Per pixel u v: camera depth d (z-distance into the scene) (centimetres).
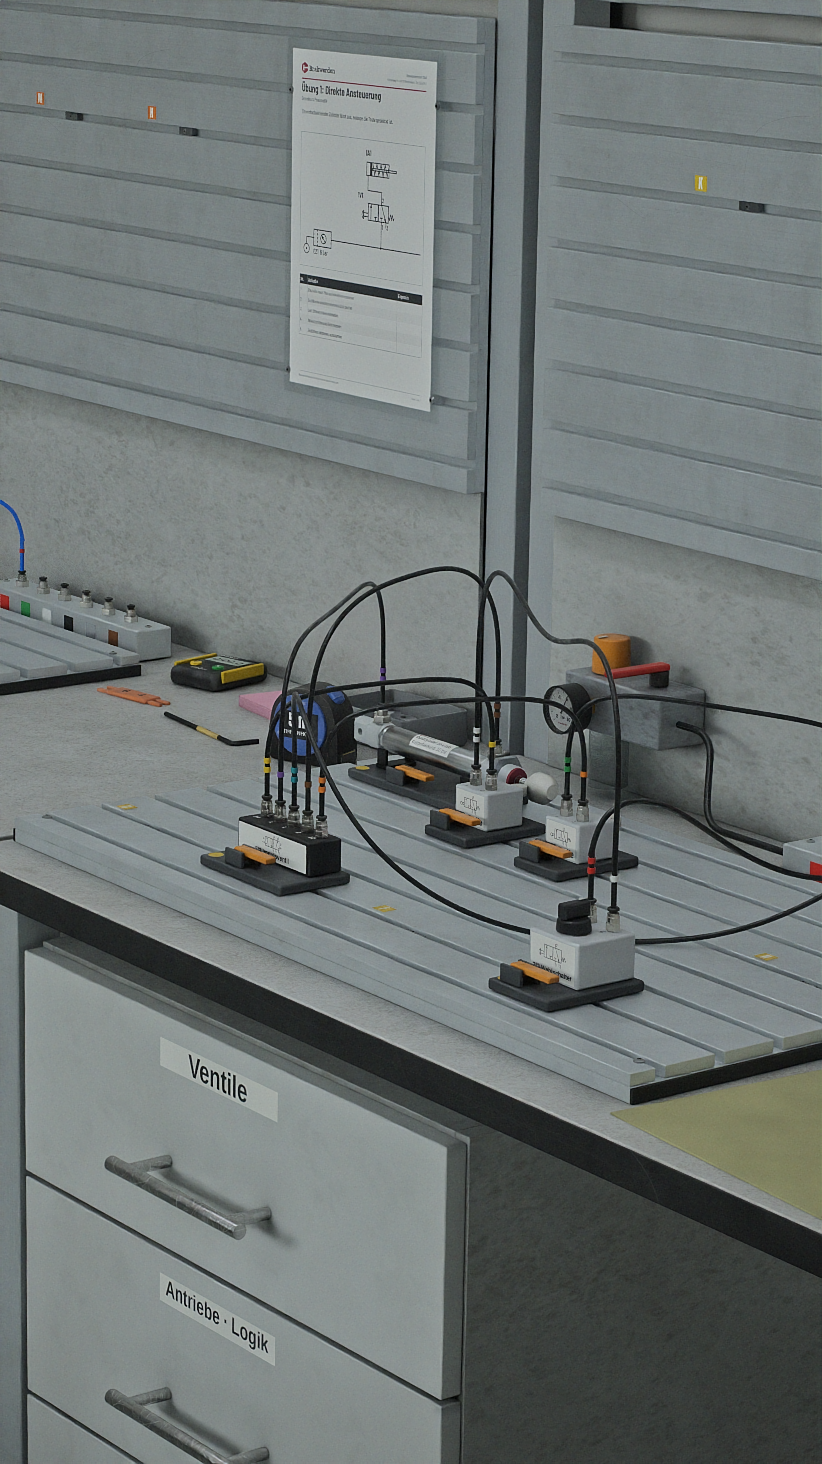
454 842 283.8
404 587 330.3
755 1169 221.7
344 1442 260.5
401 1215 251.4
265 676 345.8
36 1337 293.9
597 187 301.2
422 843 284.4
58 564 377.1
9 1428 299.0
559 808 296.3
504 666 321.1
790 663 290.9
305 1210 260.7
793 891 273.4
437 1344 249.9
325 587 340.0
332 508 337.6
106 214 358.8
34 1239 292.2
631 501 302.9
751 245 286.1
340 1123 255.8
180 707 335.5
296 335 335.5
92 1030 280.9
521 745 323.0
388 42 321.0
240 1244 268.1
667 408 296.4
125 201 355.8
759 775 295.5
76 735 324.4
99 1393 287.1
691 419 294.3
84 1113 283.5
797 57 279.4
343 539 336.8
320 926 263.1
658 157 293.4
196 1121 270.7
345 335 329.5
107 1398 277.4
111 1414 286.0
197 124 344.4
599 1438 260.0
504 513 318.4
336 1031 248.7
